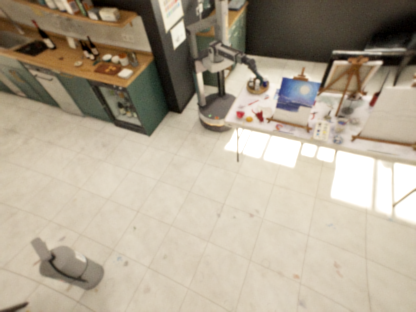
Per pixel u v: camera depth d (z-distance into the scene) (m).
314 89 2.038
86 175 3.202
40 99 4.064
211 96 3.540
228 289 2.205
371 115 1.974
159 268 2.380
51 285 2.433
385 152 2.049
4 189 3.211
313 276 2.205
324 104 2.473
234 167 3.013
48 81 3.534
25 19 3.698
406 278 2.186
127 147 3.436
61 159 3.429
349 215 2.501
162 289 2.267
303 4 3.655
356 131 2.214
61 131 3.795
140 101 3.118
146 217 2.728
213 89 4.045
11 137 3.808
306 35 3.919
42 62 3.239
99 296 2.307
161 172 3.093
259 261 2.317
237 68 4.335
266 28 4.081
